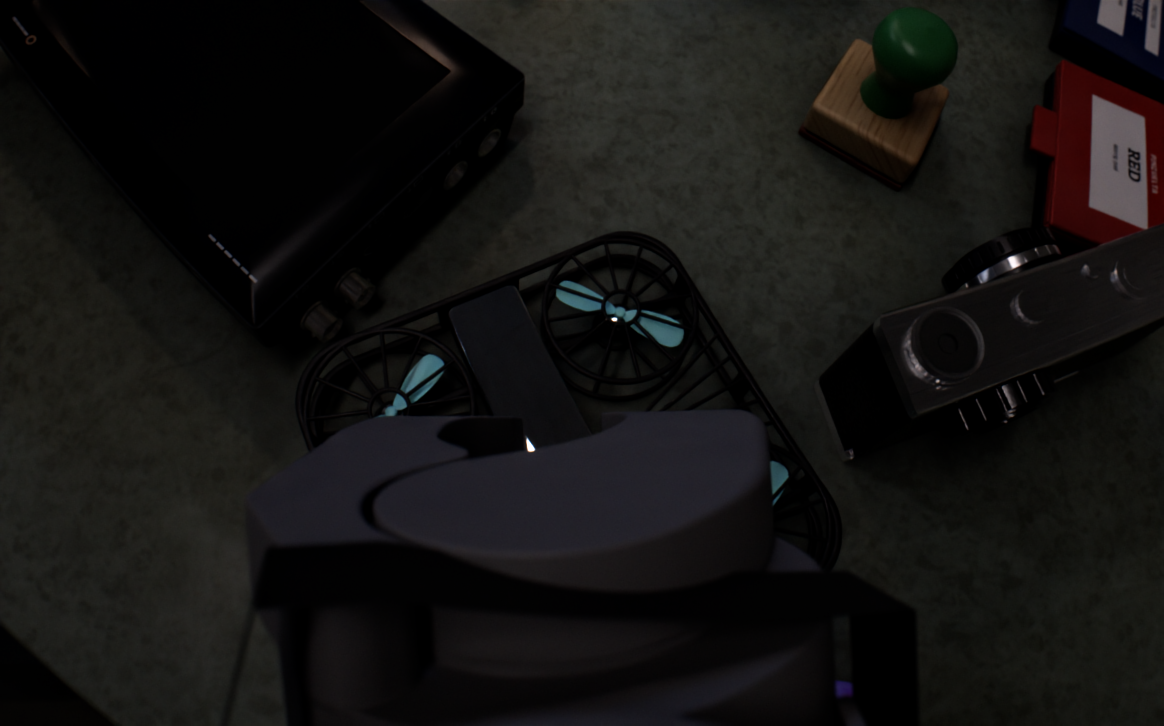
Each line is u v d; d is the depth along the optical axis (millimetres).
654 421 123
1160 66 408
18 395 176
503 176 286
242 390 205
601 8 357
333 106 250
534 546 66
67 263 209
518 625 62
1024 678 203
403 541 66
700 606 66
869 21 399
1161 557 240
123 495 171
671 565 70
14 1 232
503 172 287
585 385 241
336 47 267
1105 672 208
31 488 161
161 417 190
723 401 250
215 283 197
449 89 268
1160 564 238
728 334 267
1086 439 269
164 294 215
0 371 178
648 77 337
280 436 200
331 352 205
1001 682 201
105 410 185
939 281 304
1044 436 267
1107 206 328
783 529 207
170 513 173
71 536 157
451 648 61
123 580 156
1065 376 277
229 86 242
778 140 333
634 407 241
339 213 225
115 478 173
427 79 269
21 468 163
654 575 68
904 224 320
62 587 147
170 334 208
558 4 352
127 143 215
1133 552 240
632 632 65
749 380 237
